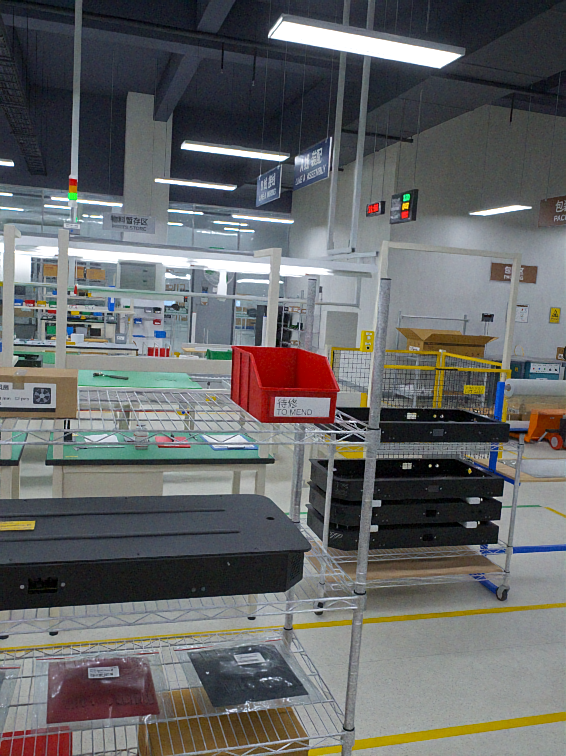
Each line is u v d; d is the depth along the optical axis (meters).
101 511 1.791
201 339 15.536
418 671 2.920
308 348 2.055
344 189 12.594
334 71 9.665
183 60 10.233
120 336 8.792
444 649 3.121
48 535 1.607
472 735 2.508
